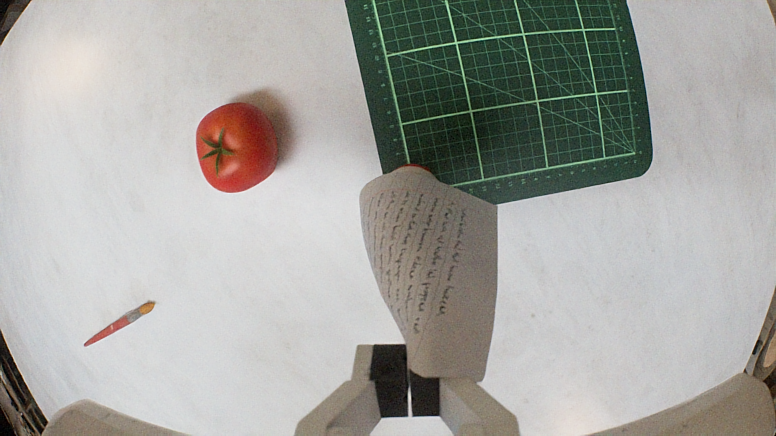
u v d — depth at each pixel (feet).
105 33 0.818
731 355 1.015
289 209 0.942
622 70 0.776
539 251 0.932
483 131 0.849
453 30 0.787
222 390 1.152
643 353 1.012
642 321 0.977
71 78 0.861
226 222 0.964
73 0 0.770
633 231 0.900
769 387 2.992
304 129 0.883
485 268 0.429
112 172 0.947
